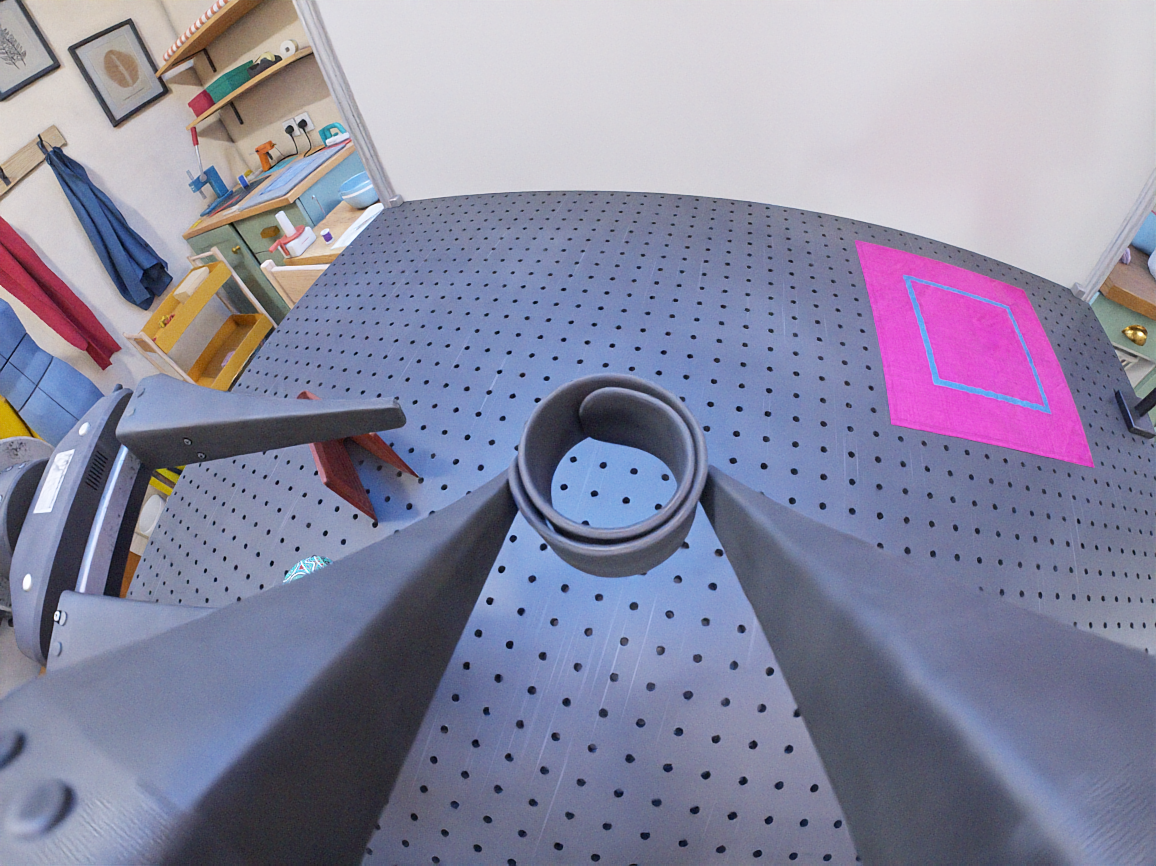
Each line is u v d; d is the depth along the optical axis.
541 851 0.188
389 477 0.362
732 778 0.201
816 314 0.394
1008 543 0.235
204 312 1.472
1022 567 0.221
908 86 0.302
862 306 0.393
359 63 0.453
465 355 0.430
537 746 0.231
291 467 0.386
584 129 0.505
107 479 0.093
